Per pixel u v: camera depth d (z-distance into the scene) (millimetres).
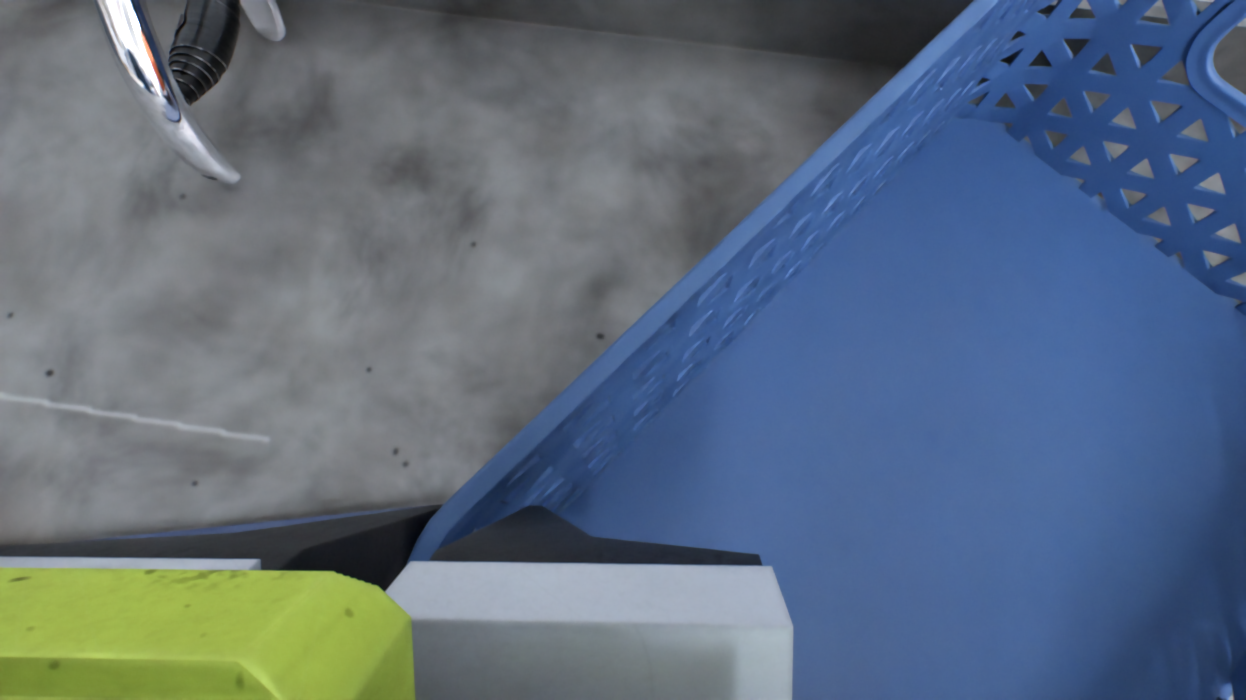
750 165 264
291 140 260
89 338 234
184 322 237
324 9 278
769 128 269
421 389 233
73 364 232
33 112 259
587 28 279
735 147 266
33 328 235
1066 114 276
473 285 245
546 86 271
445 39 276
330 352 236
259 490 222
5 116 258
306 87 267
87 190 251
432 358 237
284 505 221
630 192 259
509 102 268
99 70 266
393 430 229
